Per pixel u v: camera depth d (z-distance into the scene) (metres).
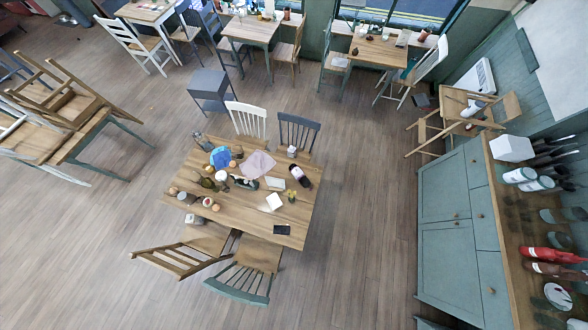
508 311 0.954
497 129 1.725
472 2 1.980
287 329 1.580
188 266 1.159
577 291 0.933
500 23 2.043
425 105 2.641
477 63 2.097
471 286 1.173
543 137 1.257
